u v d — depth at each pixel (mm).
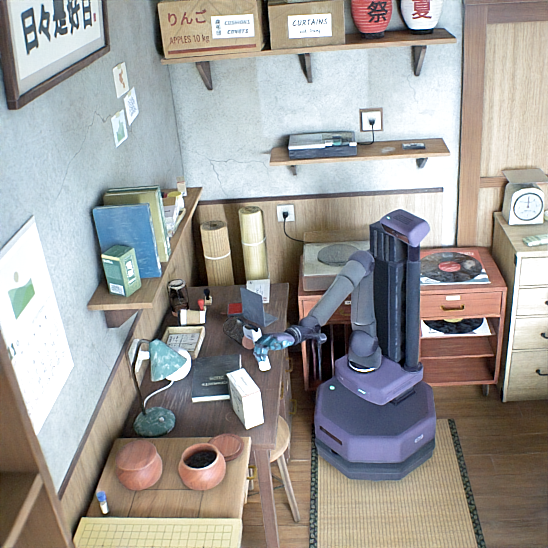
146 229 1907
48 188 1640
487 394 3148
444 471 2745
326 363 3311
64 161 1748
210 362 2360
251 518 2626
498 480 2673
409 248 2375
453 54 2846
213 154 3141
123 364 2157
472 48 2789
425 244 3280
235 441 1905
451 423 3000
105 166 2073
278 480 2545
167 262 2060
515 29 2750
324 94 2971
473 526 2476
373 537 2482
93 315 1916
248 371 2329
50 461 1572
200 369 2327
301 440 3006
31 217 1530
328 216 3247
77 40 1810
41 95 1614
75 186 1819
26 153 1523
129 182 2318
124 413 2139
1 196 1397
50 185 1653
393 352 2666
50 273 1633
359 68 2906
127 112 2318
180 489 1777
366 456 2634
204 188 3226
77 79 1857
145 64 2576
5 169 1419
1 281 1376
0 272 1374
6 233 1414
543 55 2791
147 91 2593
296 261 3375
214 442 1909
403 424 2658
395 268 2482
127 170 2300
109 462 1892
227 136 3095
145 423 2084
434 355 3088
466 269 2979
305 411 3183
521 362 2984
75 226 1809
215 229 2913
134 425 2096
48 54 1613
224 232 2937
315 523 2569
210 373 2301
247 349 2450
